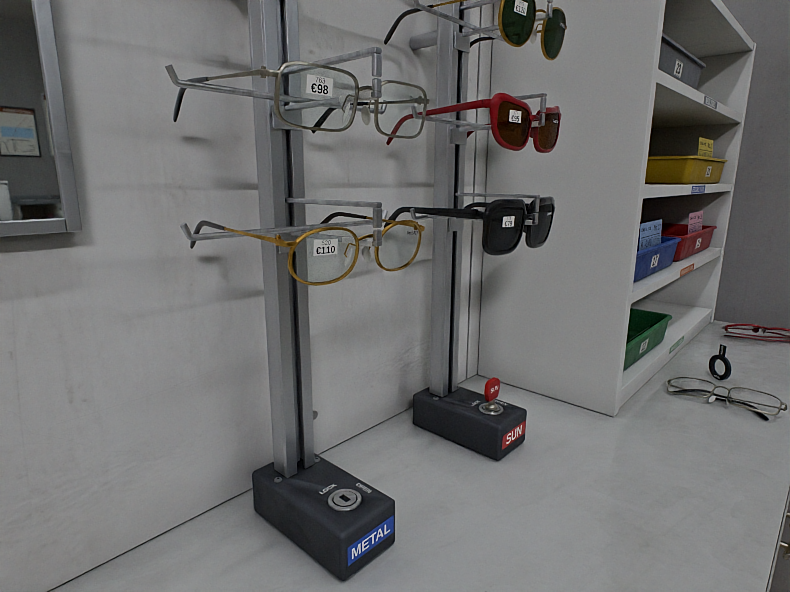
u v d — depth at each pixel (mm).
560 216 629
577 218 614
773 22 967
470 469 513
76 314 344
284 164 379
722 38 840
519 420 544
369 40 499
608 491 477
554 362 668
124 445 382
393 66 529
